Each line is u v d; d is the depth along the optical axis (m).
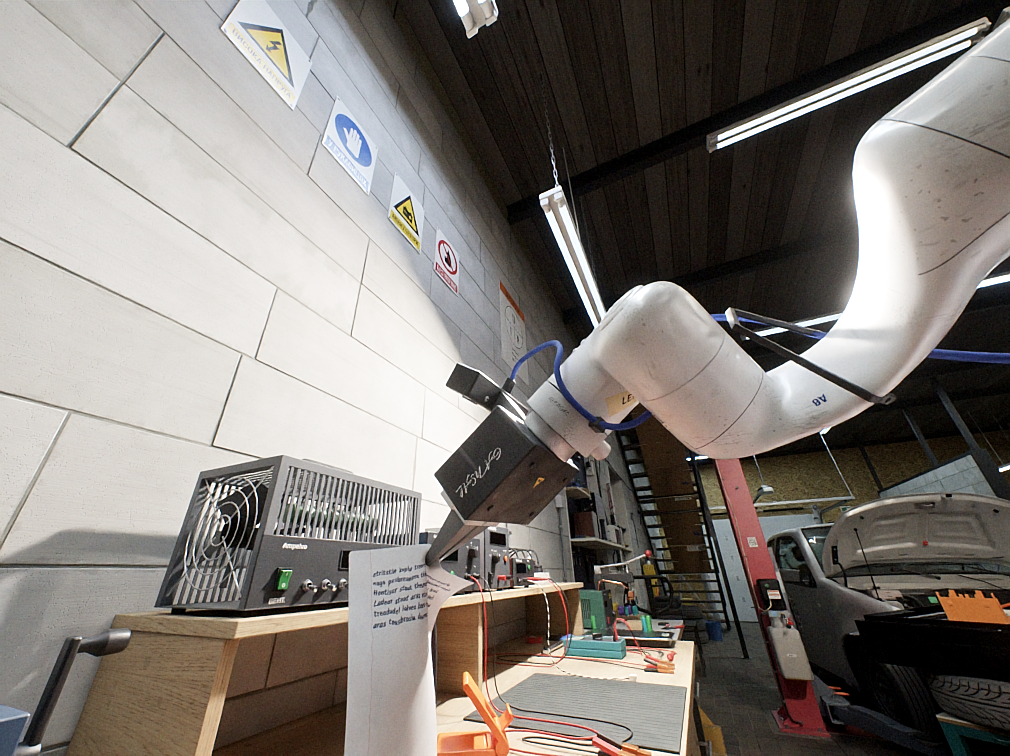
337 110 1.242
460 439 1.515
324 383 0.953
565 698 0.787
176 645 0.450
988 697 1.602
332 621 0.522
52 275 0.546
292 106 1.055
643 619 1.568
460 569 0.855
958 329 4.601
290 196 0.985
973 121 0.144
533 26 1.985
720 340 0.238
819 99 2.138
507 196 2.877
